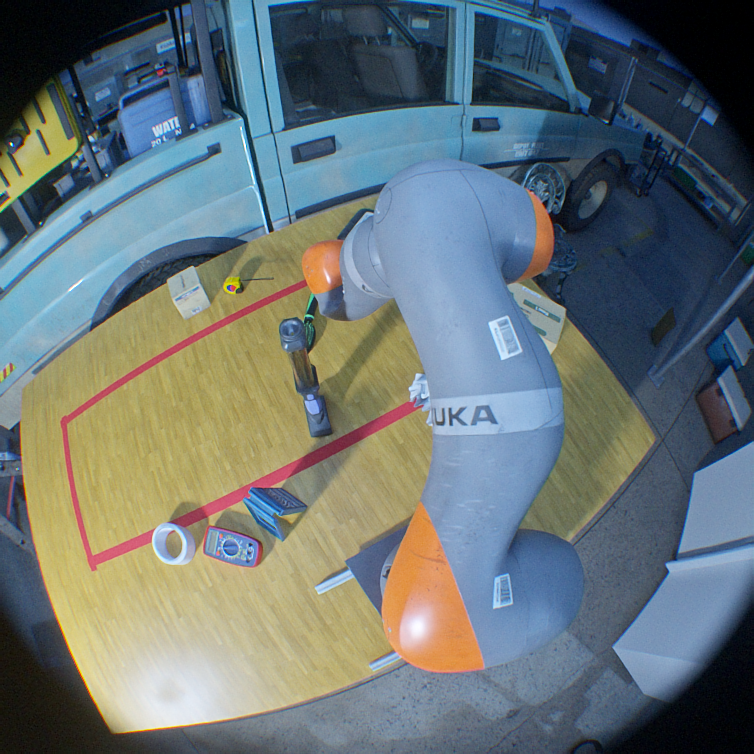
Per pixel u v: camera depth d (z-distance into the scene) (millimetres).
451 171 282
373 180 1303
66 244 760
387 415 852
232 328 964
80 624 511
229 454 796
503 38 3670
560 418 293
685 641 647
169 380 883
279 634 603
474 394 290
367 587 644
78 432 793
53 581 554
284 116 994
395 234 295
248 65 693
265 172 1051
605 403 872
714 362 1979
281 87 879
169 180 869
